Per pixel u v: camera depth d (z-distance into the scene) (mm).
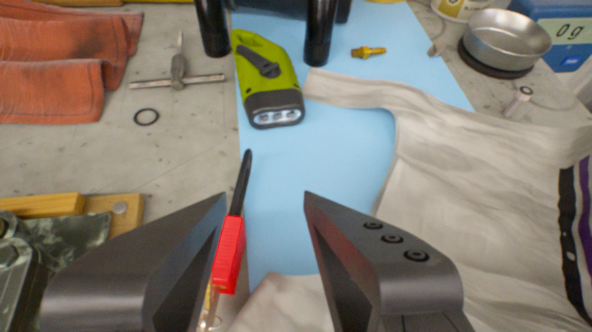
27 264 169
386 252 81
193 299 104
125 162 271
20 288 162
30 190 251
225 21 331
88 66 295
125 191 256
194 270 112
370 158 290
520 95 309
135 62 343
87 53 335
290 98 284
